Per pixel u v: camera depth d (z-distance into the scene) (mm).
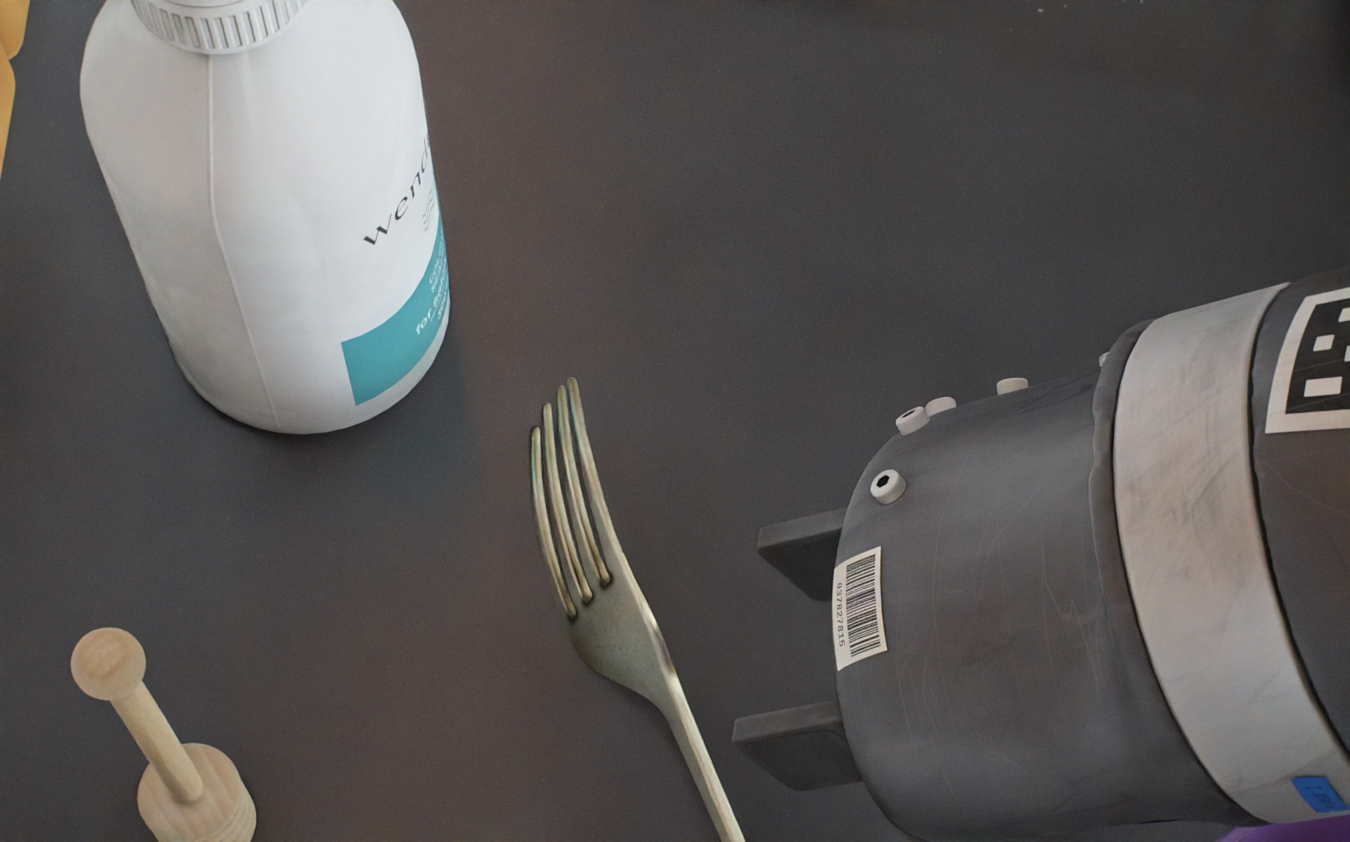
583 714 527
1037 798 359
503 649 532
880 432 555
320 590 537
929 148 586
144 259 496
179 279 489
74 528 541
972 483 371
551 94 589
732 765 523
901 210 579
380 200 475
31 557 539
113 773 519
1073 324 568
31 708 525
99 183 577
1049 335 566
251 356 512
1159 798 351
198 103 444
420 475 549
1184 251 576
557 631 534
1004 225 578
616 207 577
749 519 546
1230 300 357
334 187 459
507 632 534
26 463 547
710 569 541
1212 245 577
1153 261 575
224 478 547
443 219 575
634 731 526
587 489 522
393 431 553
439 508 545
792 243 574
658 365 561
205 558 539
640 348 563
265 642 532
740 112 589
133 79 448
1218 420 333
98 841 513
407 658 531
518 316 565
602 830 517
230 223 459
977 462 374
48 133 582
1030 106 591
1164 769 344
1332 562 320
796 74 593
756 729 392
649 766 523
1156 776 347
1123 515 337
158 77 444
